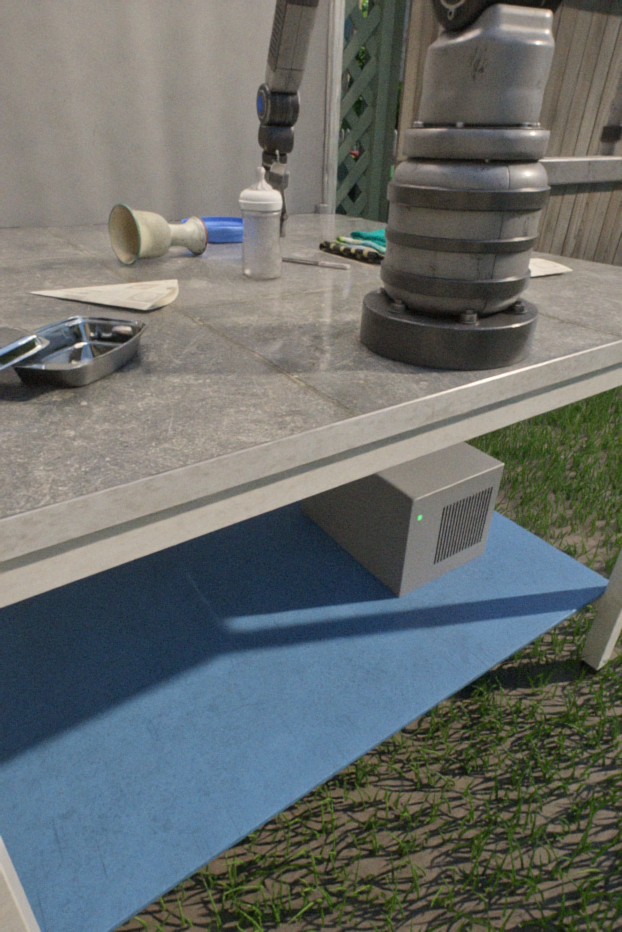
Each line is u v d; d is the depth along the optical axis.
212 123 1.493
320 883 0.974
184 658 1.075
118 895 0.750
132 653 1.083
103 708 0.981
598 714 1.269
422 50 1.831
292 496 0.510
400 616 1.181
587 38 2.310
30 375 0.537
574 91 2.397
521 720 1.249
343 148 1.862
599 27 2.322
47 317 0.732
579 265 1.115
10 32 1.200
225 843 0.803
